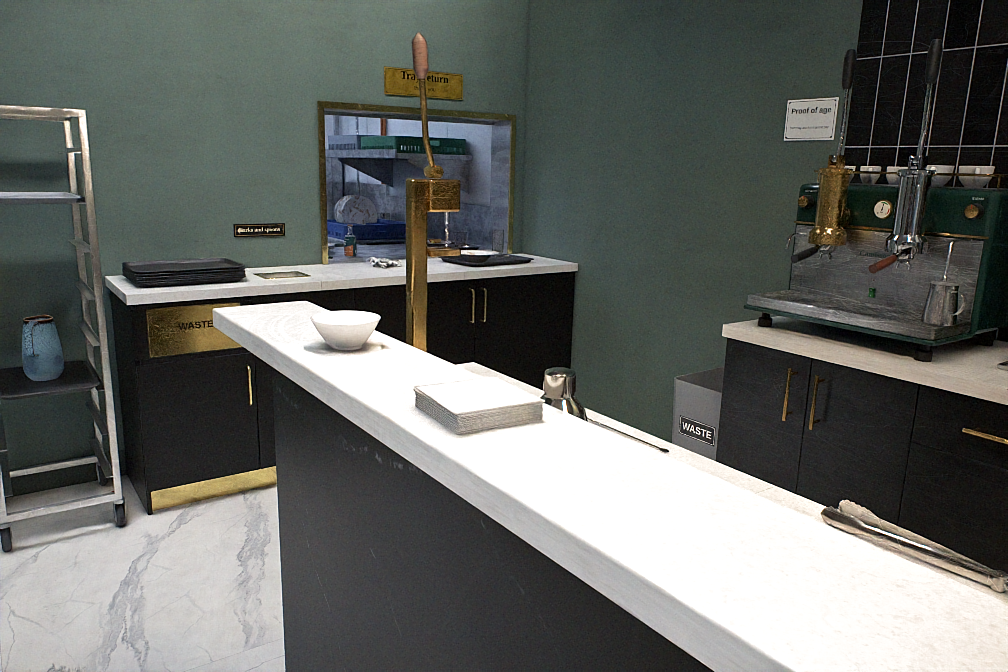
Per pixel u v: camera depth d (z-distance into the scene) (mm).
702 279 3333
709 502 701
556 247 4142
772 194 2997
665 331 3548
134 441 3093
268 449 3226
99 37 2999
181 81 3200
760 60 2976
